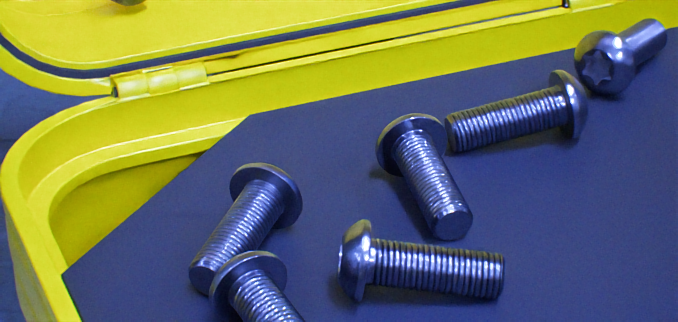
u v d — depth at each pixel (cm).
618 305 40.8
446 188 43.4
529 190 45.7
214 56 49.3
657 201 45.1
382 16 51.2
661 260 42.5
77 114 47.4
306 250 43.1
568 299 41.1
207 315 40.6
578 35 53.7
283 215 43.5
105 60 48.4
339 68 50.5
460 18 52.2
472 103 50.1
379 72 51.2
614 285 41.6
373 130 48.7
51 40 49.9
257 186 43.0
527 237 43.6
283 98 50.2
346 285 40.2
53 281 39.9
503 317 40.4
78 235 48.9
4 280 65.2
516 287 41.5
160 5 53.3
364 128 48.8
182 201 45.3
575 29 53.5
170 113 48.9
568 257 42.7
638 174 46.4
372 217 44.5
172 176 49.8
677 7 54.8
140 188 49.6
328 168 46.8
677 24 55.2
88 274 42.2
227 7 52.6
